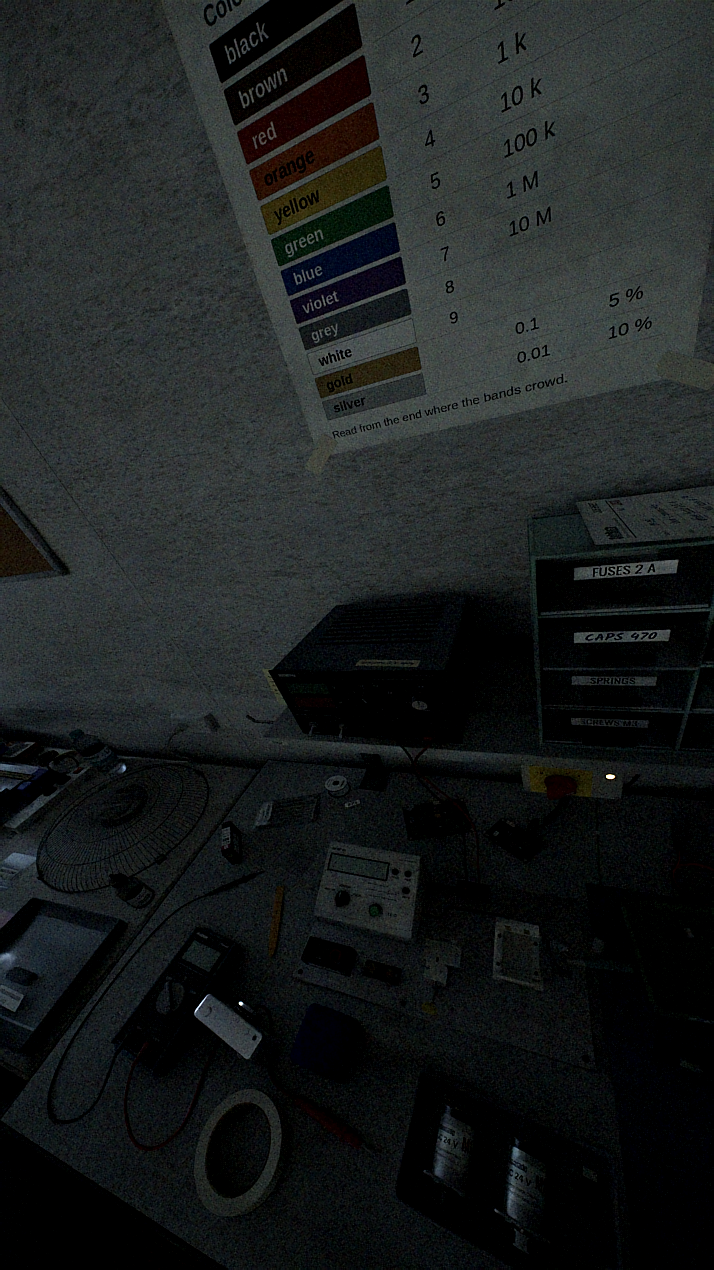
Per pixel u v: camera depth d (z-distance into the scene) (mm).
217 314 506
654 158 345
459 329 448
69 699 1294
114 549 815
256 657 912
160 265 489
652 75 320
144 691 1138
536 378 457
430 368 478
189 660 987
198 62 378
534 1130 454
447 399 492
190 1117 518
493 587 645
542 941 611
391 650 513
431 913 677
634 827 753
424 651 494
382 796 934
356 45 348
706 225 360
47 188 471
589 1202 399
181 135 414
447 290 431
